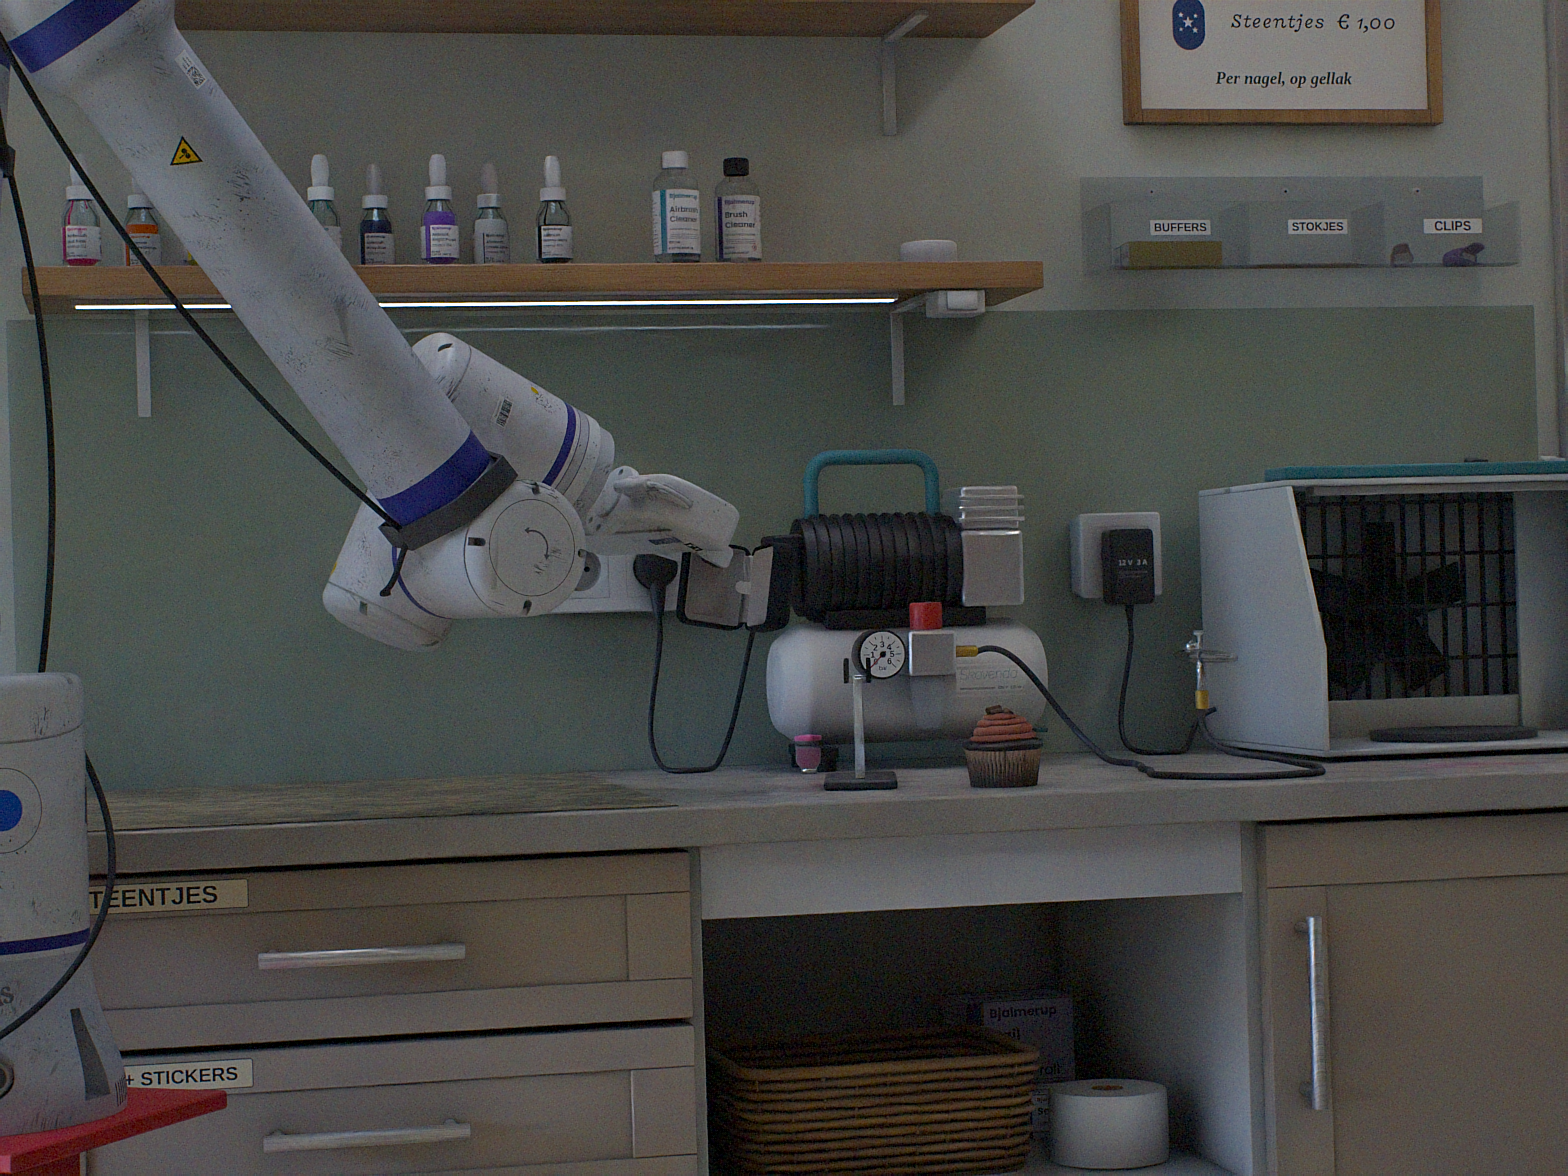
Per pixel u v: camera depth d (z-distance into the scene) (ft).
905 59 9.682
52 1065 6.313
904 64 9.681
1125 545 9.512
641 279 8.935
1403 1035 8.065
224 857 7.381
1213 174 9.886
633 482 7.867
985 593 9.153
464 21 9.199
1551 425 10.115
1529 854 8.133
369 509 7.687
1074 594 9.738
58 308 8.957
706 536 7.895
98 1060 6.439
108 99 6.835
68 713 6.453
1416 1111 8.070
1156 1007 8.767
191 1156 7.424
